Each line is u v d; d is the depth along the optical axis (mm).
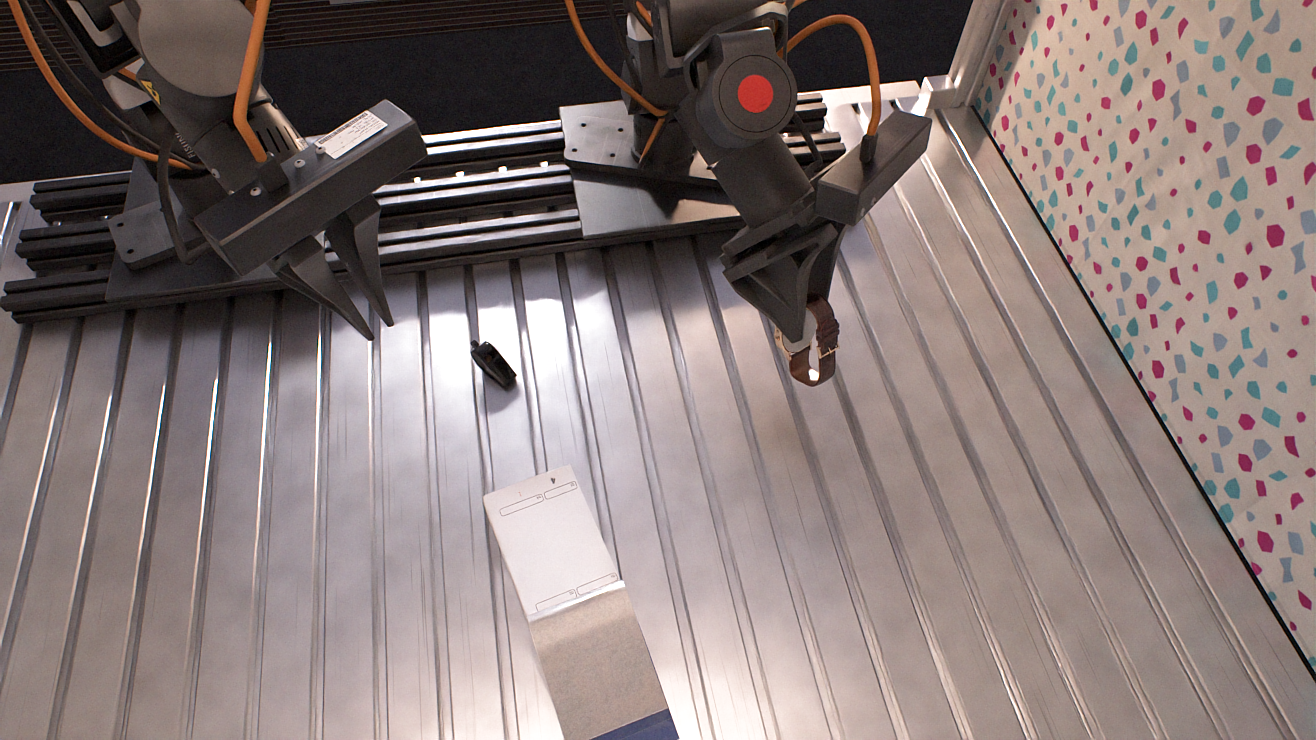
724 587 677
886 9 2377
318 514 715
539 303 832
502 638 665
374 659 644
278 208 439
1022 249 879
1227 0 632
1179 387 740
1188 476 736
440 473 730
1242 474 685
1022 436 757
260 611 674
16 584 673
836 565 688
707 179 865
